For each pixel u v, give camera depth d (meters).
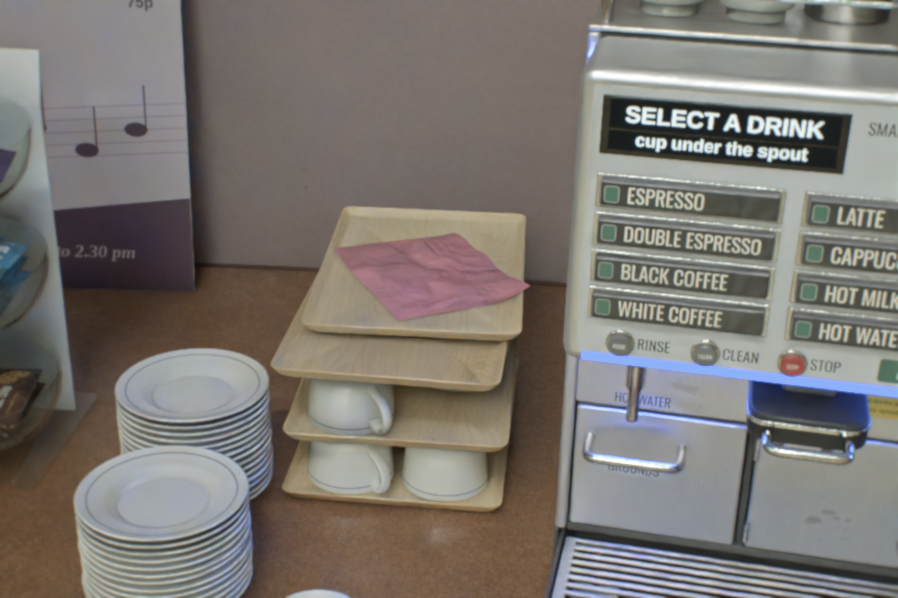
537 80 1.799
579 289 1.003
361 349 1.393
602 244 0.980
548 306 1.855
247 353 1.708
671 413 1.150
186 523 1.179
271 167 1.888
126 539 1.164
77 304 1.828
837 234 0.939
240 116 1.858
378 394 1.364
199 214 1.925
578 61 1.781
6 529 1.350
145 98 1.774
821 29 1.018
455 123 1.838
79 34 1.744
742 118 0.919
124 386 1.362
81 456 1.477
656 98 0.927
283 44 1.811
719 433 1.141
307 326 1.397
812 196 0.930
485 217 1.690
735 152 0.930
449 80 1.813
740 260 0.964
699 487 1.167
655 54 0.965
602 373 1.142
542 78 1.797
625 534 1.208
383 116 1.843
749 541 1.178
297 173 1.889
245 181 1.899
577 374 1.149
